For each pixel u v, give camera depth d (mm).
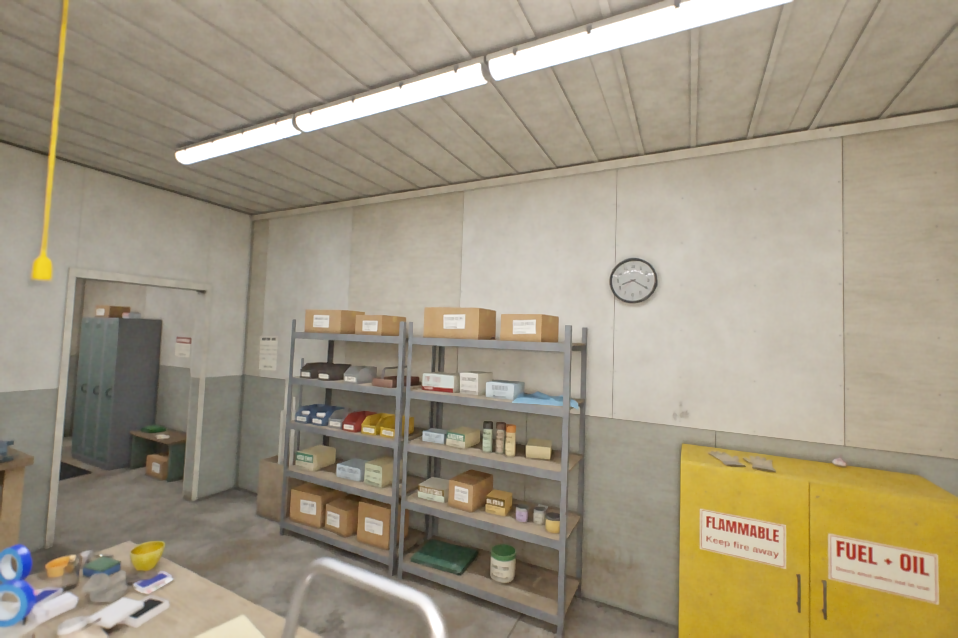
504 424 2825
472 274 3336
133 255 3643
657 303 2704
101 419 4989
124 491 4281
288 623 794
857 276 2259
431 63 1933
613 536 2738
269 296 4435
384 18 1666
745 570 2023
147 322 5207
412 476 3453
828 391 2285
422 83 1986
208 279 4212
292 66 1992
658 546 2615
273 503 3775
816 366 2315
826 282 2318
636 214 2797
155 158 3133
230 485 4434
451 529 3281
